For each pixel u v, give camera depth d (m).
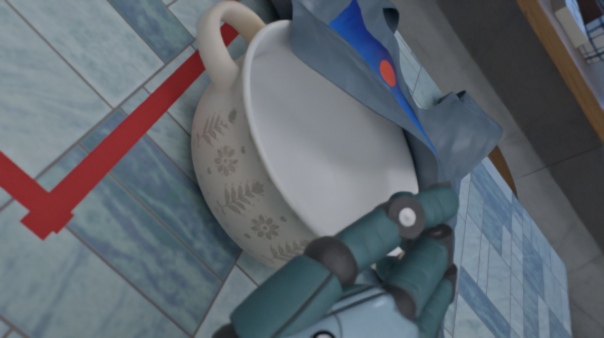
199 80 0.315
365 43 0.462
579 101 1.091
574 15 1.102
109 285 0.225
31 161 0.220
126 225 0.242
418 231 0.171
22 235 0.206
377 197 0.331
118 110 0.263
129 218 0.244
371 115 0.338
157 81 0.290
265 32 0.262
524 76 1.369
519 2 1.012
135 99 0.274
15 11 0.241
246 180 0.240
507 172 1.280
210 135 0.252
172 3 0.324
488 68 1.386
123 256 0.235
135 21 0.295
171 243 0.256
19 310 0.195
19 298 0.197
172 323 0.240
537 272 0.621
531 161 1.511
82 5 0.271
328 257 0.158
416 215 0.172
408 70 0.565
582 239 1.617
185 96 0.301
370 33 0.471
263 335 0.142
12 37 0.235
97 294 0.219
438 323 0.181
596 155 1.438
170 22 0.316
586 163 1.462
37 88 0.235
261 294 0.151
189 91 0.305
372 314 0.150
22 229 0.207
